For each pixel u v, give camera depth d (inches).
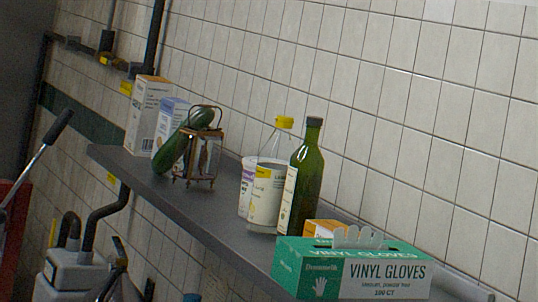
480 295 65.43
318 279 61.79
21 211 94.72
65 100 157.12
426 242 72.23
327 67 88.73
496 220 66.21
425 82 75.70
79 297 119.09
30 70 167.85
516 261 63.92
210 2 113.98
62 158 153.15
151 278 114.94
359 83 83.71
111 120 136.52
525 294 62.72
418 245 72.98
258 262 67.86
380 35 82.20
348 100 84.74
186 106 97.47
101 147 101.26
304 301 60.82
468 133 70.26
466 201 69.18
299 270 61.22
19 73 166.84
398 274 64.78
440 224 71.21
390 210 76.75
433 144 73.52
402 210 75.42
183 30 119.59
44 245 153.42
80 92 151.01
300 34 94.12
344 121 84.72
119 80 136.52
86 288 120.08
